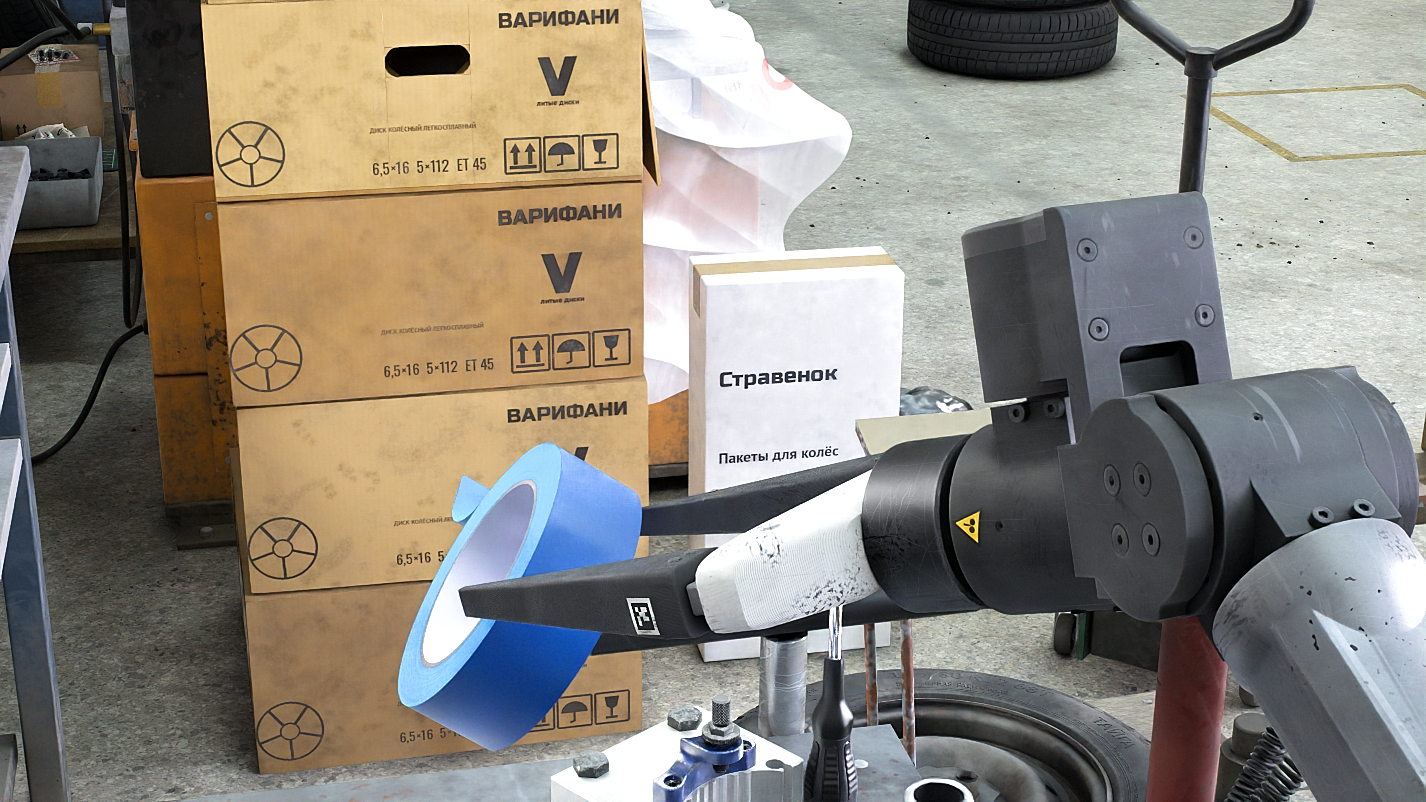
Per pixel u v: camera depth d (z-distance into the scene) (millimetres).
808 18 6832
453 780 1198
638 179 2548
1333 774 519
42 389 3903
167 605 3134
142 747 2772
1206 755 1536
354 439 2590
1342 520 545
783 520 697
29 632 2335
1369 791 506
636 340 2621
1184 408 558
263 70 2415
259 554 2618
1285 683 533
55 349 4090
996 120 5688
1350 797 514
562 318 2590
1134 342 614
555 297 2578
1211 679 1513
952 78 6112
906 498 673
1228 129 5621
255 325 2510
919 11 6191
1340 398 569
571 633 788
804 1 7071
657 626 691
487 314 2567
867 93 5946
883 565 680
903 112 5758
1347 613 529
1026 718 2335
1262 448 553
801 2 7056
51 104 4514
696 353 2886
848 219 4878
